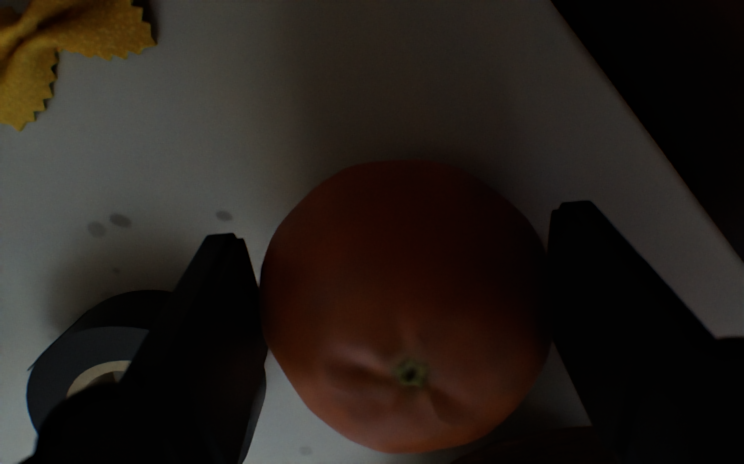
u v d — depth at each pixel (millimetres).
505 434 152
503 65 109
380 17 106
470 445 154
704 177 195
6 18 102
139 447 59
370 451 155
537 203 122
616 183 120
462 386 81
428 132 115
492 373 80
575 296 86
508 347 80
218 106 113
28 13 98
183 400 70
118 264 130
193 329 73
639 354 65
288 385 145
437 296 75
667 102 171
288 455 156
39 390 123
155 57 109
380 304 76
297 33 107
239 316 92
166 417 67
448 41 107
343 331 79
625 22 153
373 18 106
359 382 83
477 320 77
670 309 63
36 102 111
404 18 106
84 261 129
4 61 106
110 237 127
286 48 108
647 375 66
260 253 128
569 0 176
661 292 67
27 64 103
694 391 60
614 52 177
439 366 80
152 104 113
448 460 156
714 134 159
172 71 110
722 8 109
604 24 167
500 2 104
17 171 120
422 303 75
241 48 108
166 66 110
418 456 156
